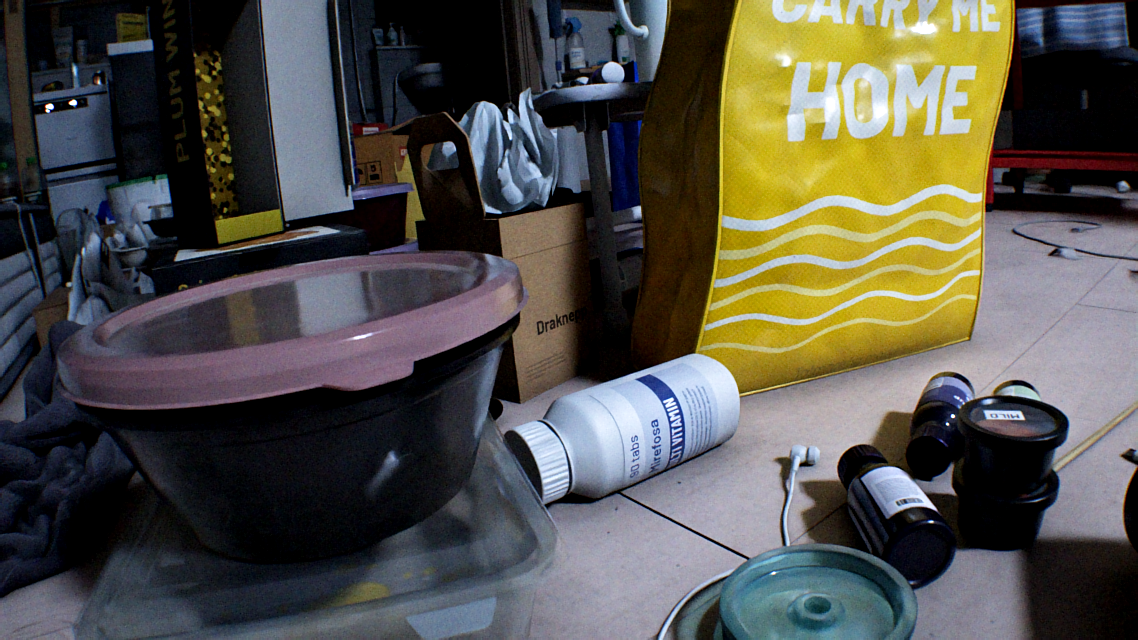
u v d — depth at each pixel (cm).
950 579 27.7
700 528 35.4
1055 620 23.3
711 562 32.2
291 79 54.4
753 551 32.6
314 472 19.8
